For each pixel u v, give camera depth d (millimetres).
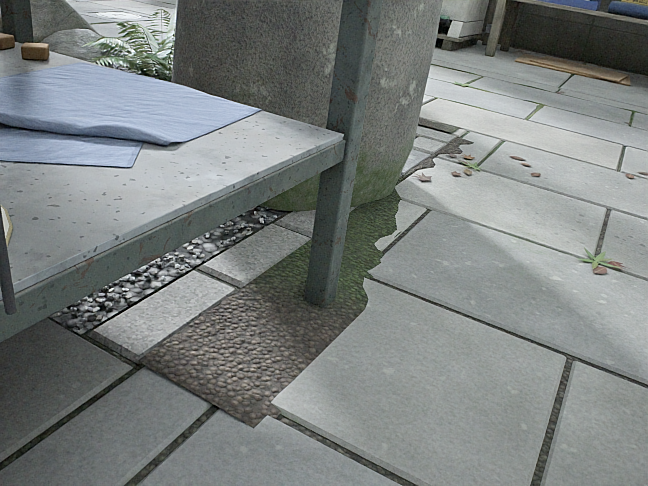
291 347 650
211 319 675
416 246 915
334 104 616
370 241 908
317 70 835
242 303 712
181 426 531
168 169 471
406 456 532
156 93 665
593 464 551
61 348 602
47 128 502
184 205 416
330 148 596
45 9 1548
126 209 398
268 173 505
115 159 473
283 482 490
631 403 639
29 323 321
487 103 1918
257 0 801
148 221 387
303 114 870
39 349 596
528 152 1466
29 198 395
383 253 892
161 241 402
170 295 713
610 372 692
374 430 556
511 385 642
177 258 801
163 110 609
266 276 774
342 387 605
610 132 1786
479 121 1683
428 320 737
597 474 541
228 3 814
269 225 915
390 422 568
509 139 1552
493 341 713
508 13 3351
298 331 678
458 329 727
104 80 689
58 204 392
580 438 581
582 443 575
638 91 2579
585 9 2626
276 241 871
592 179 1339
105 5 2872
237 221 925
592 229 1073
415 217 1018
